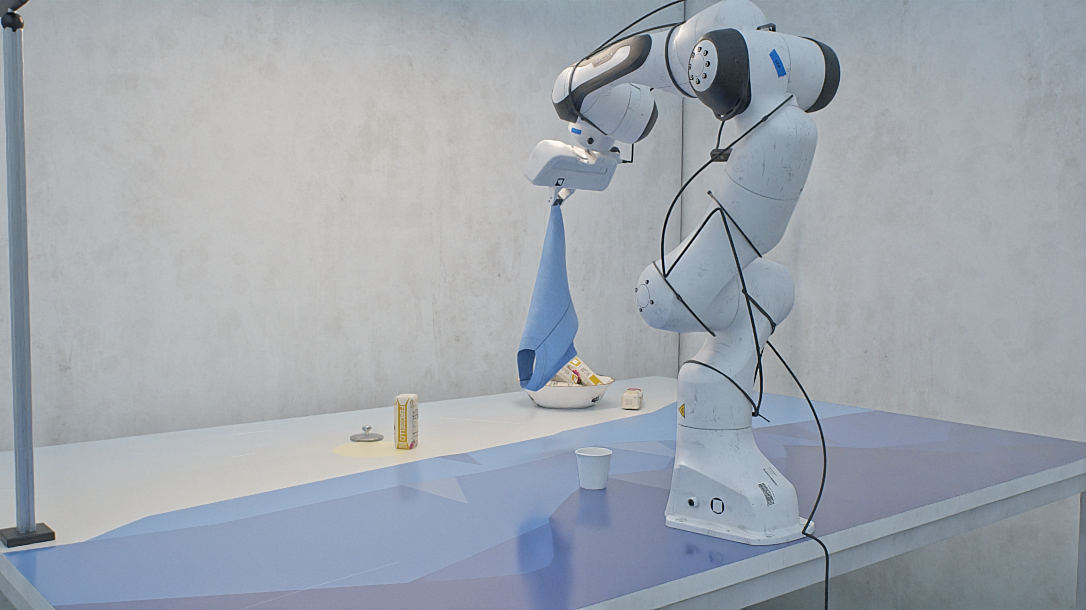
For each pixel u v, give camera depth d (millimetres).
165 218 2265
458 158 2752
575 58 2994
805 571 1454
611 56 1629
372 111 2578
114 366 2213
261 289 2417
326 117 2499
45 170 2104
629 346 3200
